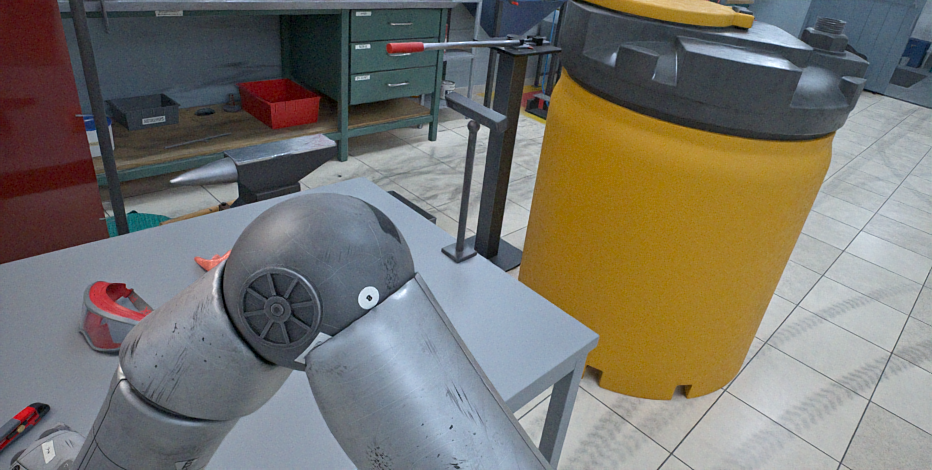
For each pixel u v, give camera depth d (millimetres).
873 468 1854
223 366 279
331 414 278
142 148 2606
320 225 274
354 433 277
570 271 1891
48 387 843
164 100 2942
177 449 305
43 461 481
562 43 1841
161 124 2842
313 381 273
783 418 1991
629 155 1627
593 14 1626
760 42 1614
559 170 1851
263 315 266
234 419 320
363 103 3583
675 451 1791
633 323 1834
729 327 1873
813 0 7626
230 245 1220
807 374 2222
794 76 1449
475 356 1037
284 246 266
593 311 1879
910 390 2232
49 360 886
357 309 272
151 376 284
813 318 2575
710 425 1910
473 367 308
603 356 1927
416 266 1256
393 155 3433
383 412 273
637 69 1536
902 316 2707
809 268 2984
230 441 810
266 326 266
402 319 283
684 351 1872
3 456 741
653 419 1895
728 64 1436
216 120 3008
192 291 293
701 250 1683
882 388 2217
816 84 1584
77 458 319
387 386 273
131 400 292
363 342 271
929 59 10369
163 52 2934
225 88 3242
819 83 1596
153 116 2795
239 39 3187
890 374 2302
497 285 1240
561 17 4307
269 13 2600
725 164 1564
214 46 3105
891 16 7123
